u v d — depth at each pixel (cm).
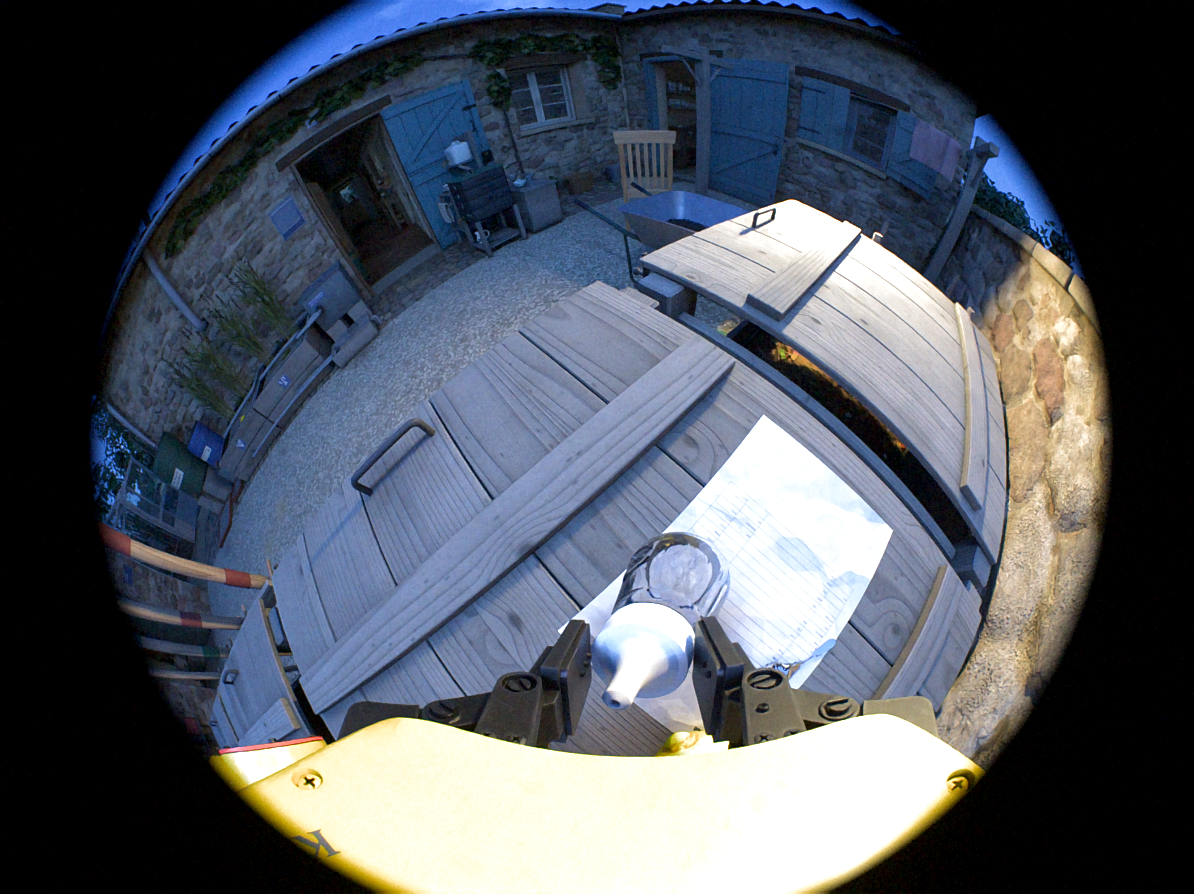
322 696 15.7
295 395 178.5
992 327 34.6
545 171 277.0
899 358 30.4
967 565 17.0
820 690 15.4
